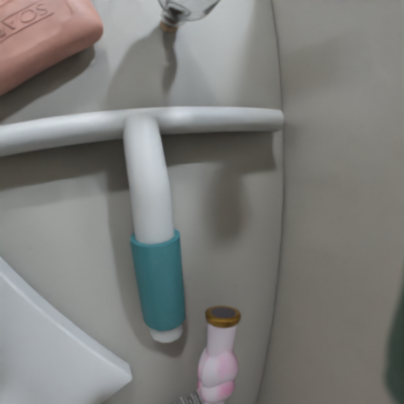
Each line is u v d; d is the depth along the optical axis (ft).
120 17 0.466
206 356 0.543
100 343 0.557
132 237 0.482
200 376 0.540
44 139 0.391
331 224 0.537
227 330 0.513
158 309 0.486
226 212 0.628
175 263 0.469
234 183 0.625
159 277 0.461
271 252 0.702
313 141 0.569
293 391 0.635
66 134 0.402
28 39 0.339
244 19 0.573
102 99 0.487
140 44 0.494
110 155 0.511
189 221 0.596
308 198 0.606
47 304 0.485
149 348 0.606
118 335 0.571
